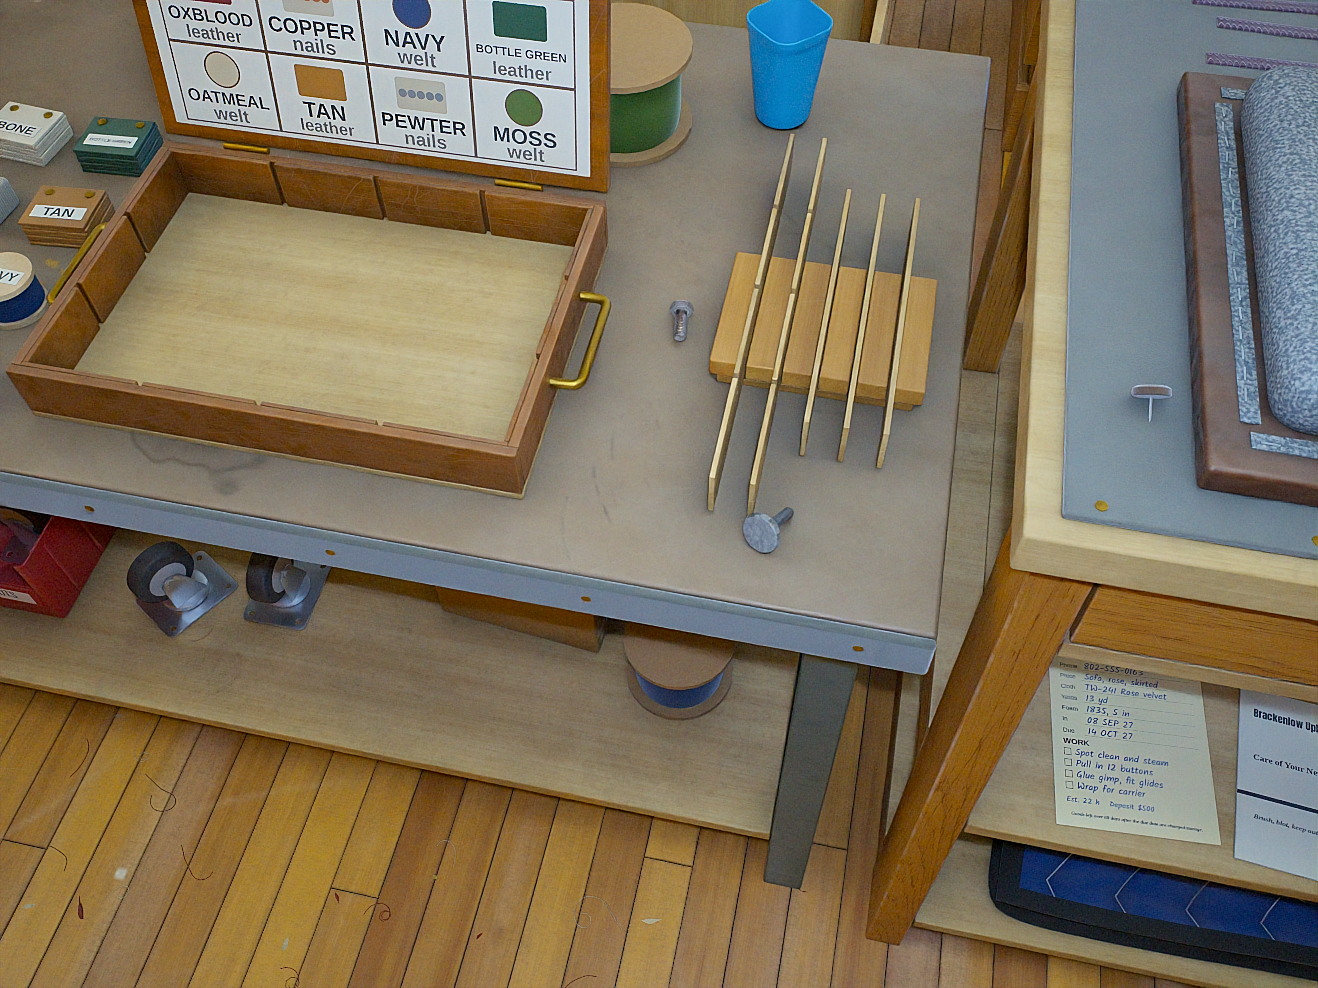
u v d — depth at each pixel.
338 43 0.948
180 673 1.425
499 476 0.859
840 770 1.511
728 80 1.159
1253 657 0.764
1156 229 0.793
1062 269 0.782
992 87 2.299
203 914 1.420
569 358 0.950
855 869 1.440
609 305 0.944
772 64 1.050
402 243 1.027
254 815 1.489
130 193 1.000
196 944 1.400
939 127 1.114
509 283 0.997
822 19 1.057
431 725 1.382
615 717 1.384
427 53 0.937
